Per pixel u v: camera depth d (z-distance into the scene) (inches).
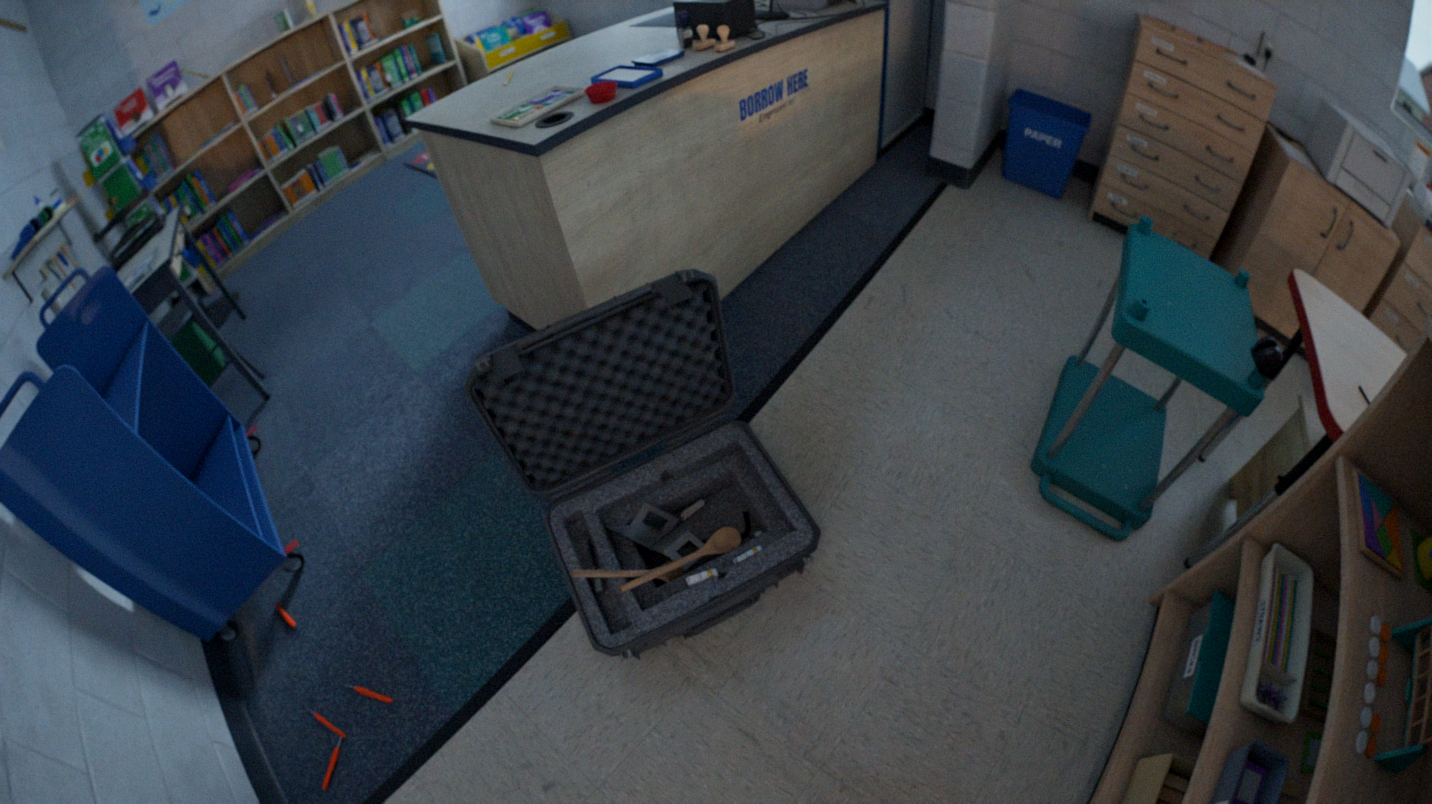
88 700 14.05
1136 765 22.20
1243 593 19.91
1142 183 58.17
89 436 21.40
